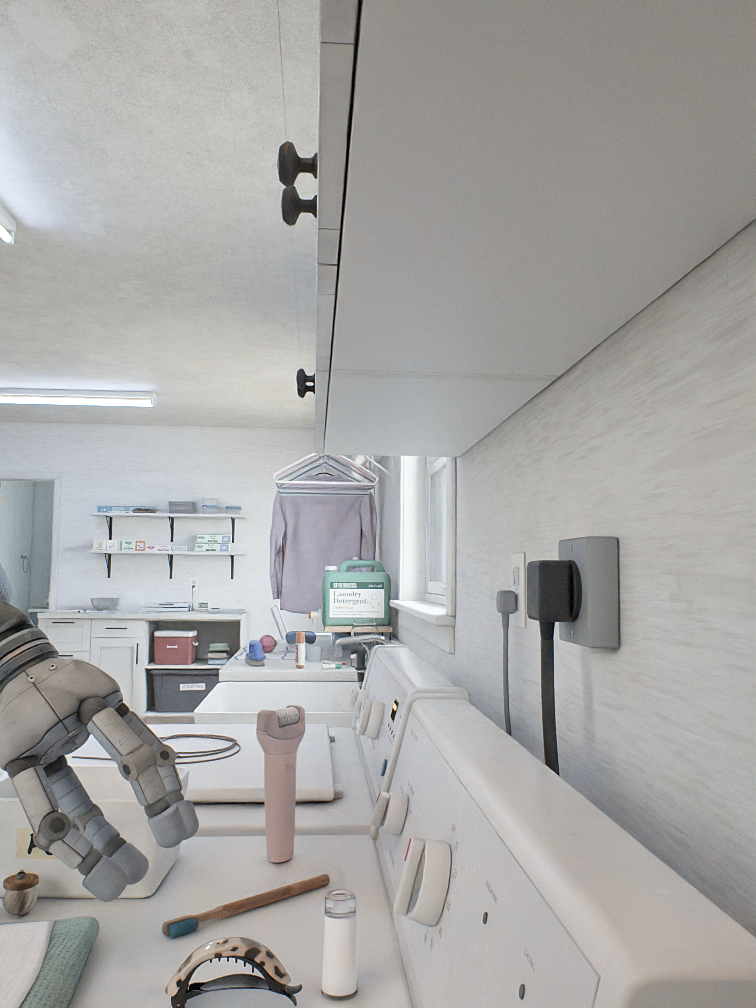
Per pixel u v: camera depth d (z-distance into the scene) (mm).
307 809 1125
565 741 1014
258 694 2684
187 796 1134
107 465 7108
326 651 3402
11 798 809
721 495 635
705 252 647
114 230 3087
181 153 2515
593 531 924
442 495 2857
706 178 527
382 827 854
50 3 1857
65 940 669
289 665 2882
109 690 645
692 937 351
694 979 313
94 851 599
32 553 9141
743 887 594
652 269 684
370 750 1358
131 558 7060
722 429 635
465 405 1238
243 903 779
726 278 632
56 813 599
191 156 2533
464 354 952
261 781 1183
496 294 748
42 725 606
